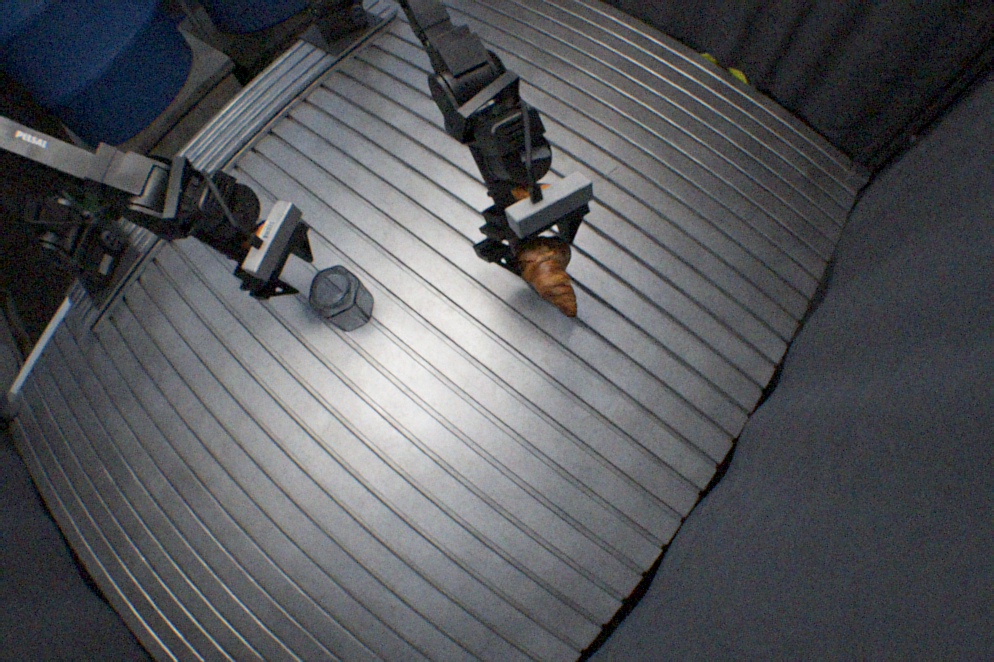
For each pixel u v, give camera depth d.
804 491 0.426
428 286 0.731
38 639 0.387
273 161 0.782
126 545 0.597
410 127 0.798
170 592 0.583
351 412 0.667
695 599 0.462
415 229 0.743
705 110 0.820
